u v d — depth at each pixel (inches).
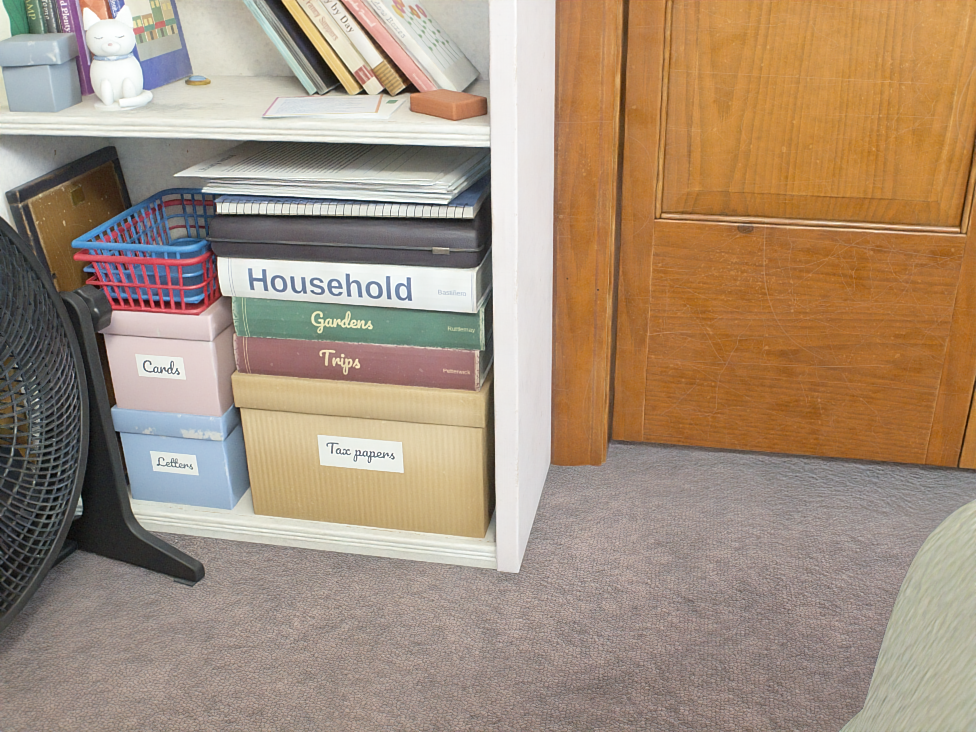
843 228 48.80
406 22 43.14
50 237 46.54
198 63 50.06
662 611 44.09
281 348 44.98
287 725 38.32
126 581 46.40
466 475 45.84
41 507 40.97
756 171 48.47
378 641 42.58
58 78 42.43
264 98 44.28
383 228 41.44
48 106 42.38
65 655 41.89
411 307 42.67
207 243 44.09
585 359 52.54
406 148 47.16
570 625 43.35
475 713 38.80
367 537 47.55
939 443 52.32
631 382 54.23
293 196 42.83
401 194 41.19
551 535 49.34
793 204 48.93
